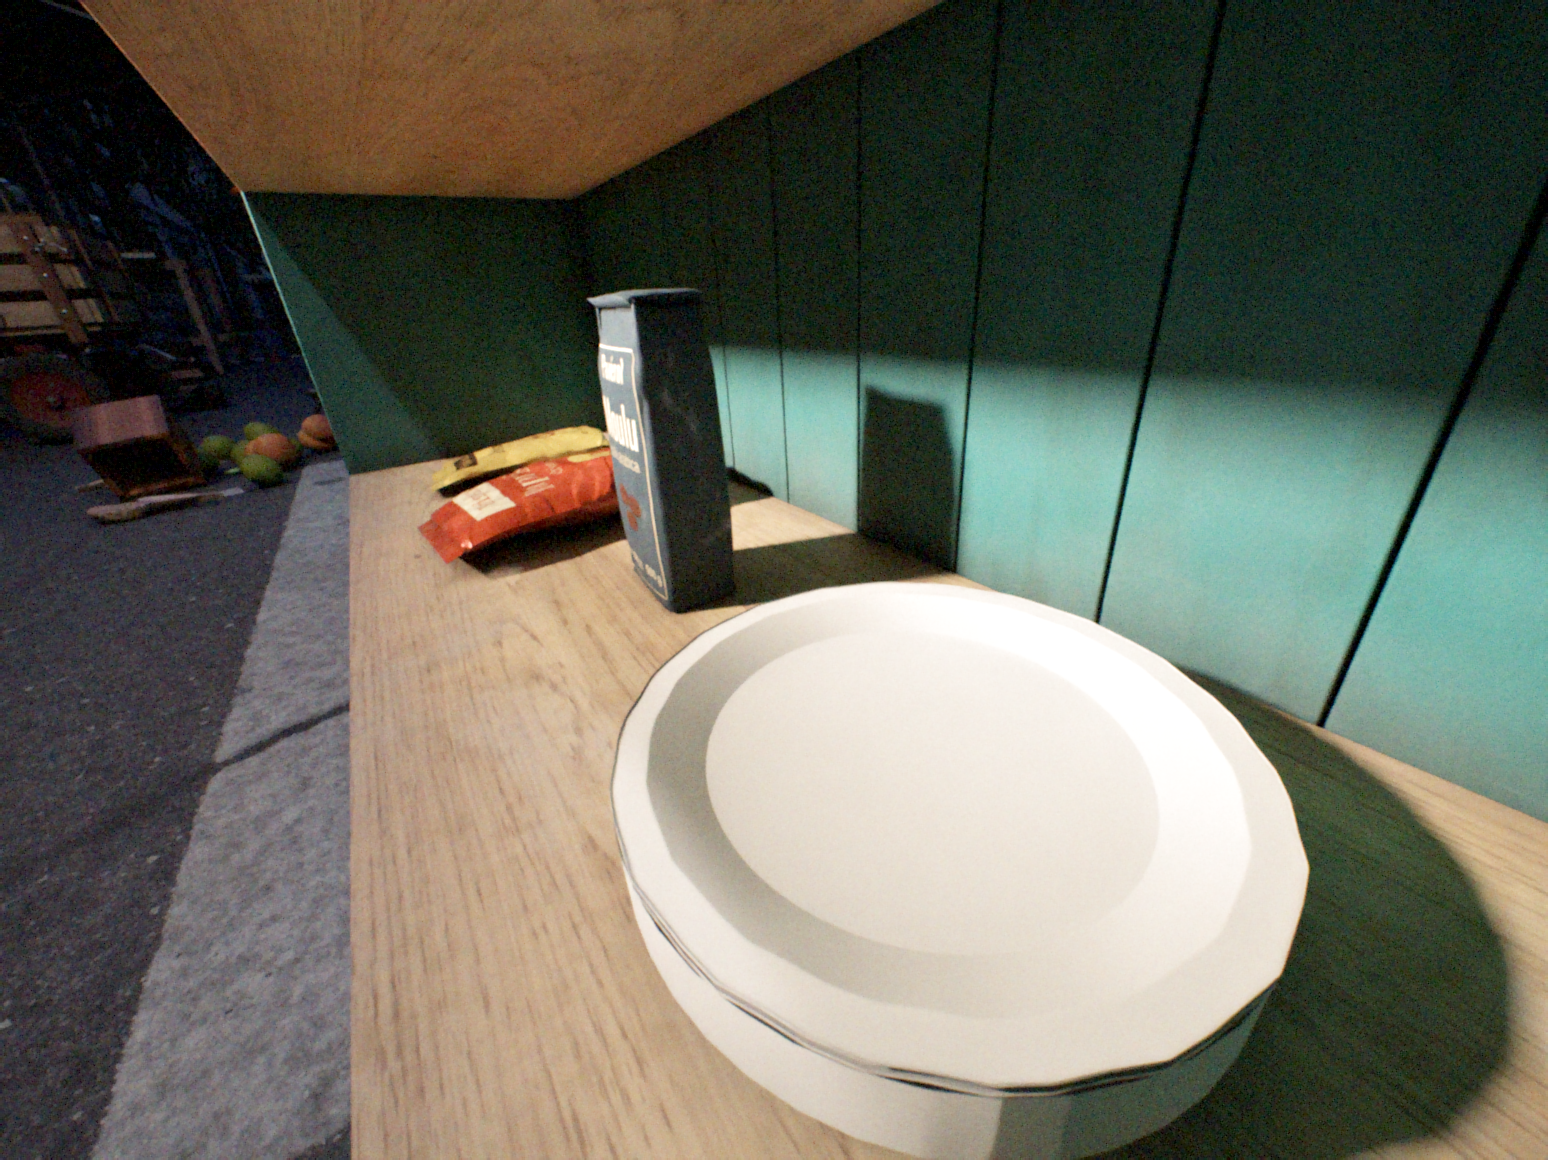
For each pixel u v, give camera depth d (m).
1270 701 0.292
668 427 0.358
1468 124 0.195
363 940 0.209
